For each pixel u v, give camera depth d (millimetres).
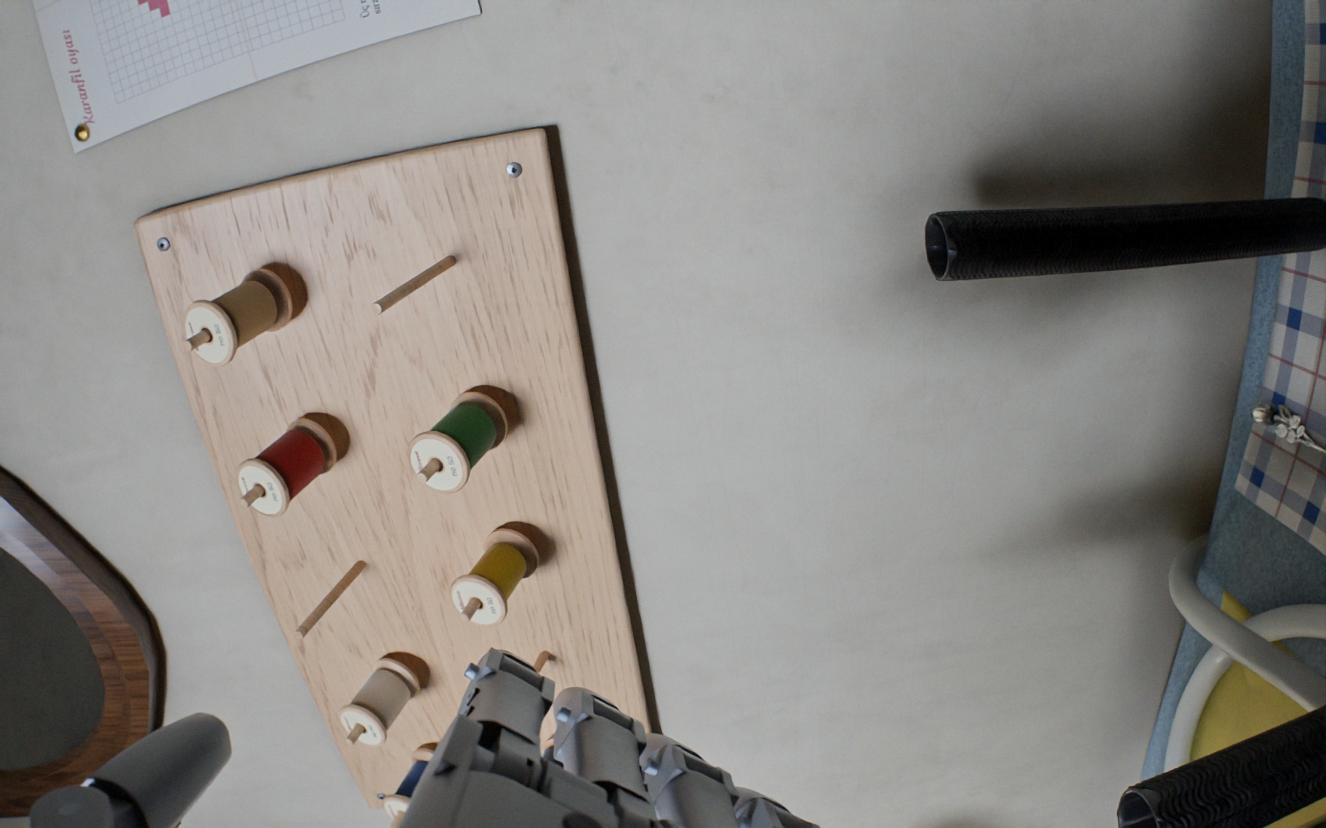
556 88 347
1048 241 296
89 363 382
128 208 349
